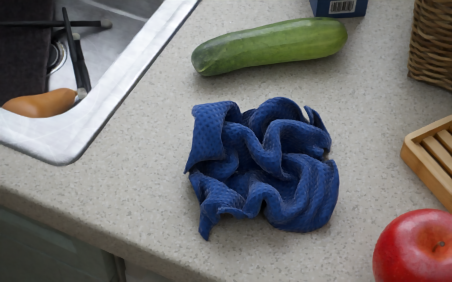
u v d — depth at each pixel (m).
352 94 0.748
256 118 0.679
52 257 0.842
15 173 0.678
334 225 0.646
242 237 0.636
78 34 1.042
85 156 0.692
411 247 0.540
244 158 0.675
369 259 0.624
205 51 0.736
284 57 0.754
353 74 0.767
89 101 0.735
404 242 0.544
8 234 0.849
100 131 0.712
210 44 0.739
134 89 0.749
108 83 0.751
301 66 0.774
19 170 0.681
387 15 0.829
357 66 0.775
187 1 0.834
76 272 0.839
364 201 0.663
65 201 0.659
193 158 0.635
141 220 0.647
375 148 0.703
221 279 0.610
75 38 1.035
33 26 1.027
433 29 0.690
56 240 0.803
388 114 0.731
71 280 0.865
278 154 0.644
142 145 0.702
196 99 0.741
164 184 0.672
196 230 0.641
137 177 0.677
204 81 0.758
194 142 0.636
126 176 0.678
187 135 0.710
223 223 0.646
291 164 0.659
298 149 0.681
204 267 0.617
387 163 0.691
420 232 0.548
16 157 0.691
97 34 1.053
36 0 1.076
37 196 0.662
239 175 0.666
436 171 0.658
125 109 0.731
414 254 0.535
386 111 0.734
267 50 0.746
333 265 0.620
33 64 0.991
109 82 0.752
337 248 0.630
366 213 0.654
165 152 0.697
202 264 0.619
